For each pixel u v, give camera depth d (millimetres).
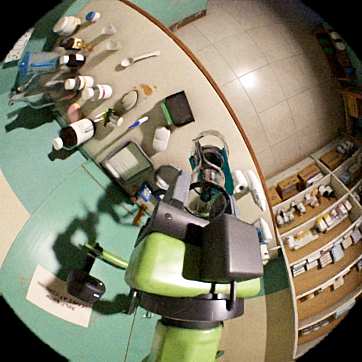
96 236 362
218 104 331
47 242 207
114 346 125
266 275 858
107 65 271
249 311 659
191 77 294
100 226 394
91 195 417
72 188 358
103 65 269
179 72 288
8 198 141
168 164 427
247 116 1087
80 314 150
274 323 411
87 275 185
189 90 317
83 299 146
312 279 491
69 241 272
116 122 348
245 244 59
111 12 130
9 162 161
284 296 573
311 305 307
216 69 875
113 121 347
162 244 61
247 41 635
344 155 783
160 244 61
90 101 344
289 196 1255
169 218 75
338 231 551
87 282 165
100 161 491
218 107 336
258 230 601
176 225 74
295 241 845
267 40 563
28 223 175
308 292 351
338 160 764
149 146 433
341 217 563
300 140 1089
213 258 55
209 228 73
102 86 275
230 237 57
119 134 416
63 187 327
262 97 946
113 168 495
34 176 254
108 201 473
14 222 141
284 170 1340
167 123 382
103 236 385
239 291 57
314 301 315
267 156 1288
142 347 177
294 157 1223
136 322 259
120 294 303
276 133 1120
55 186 323
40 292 99
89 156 471
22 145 218
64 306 131
